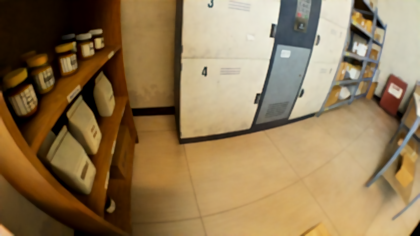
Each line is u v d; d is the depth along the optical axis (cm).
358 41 195.7
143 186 79.6
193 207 71.0
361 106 184.8
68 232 27.5
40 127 17.2
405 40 116.8
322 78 126.0
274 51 96.3
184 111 99.2
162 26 115.1
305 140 124.4
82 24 66.4
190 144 119.5
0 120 7.3
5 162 9.2
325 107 158.7
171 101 147.5
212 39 82.5
